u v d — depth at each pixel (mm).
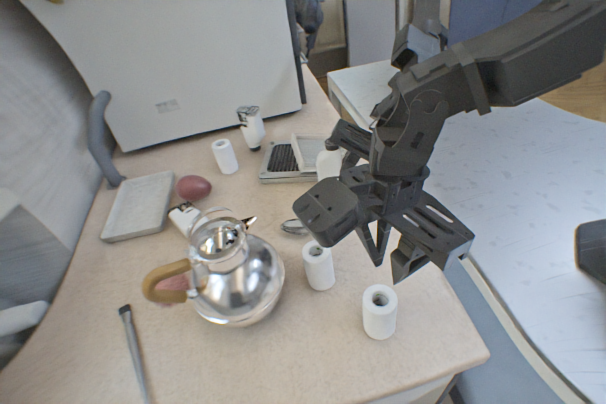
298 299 503
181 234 648
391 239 564
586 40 183
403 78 260
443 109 233
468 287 1057
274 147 799
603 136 638
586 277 421
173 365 448
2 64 655
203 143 908
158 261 602
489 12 2398
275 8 743
